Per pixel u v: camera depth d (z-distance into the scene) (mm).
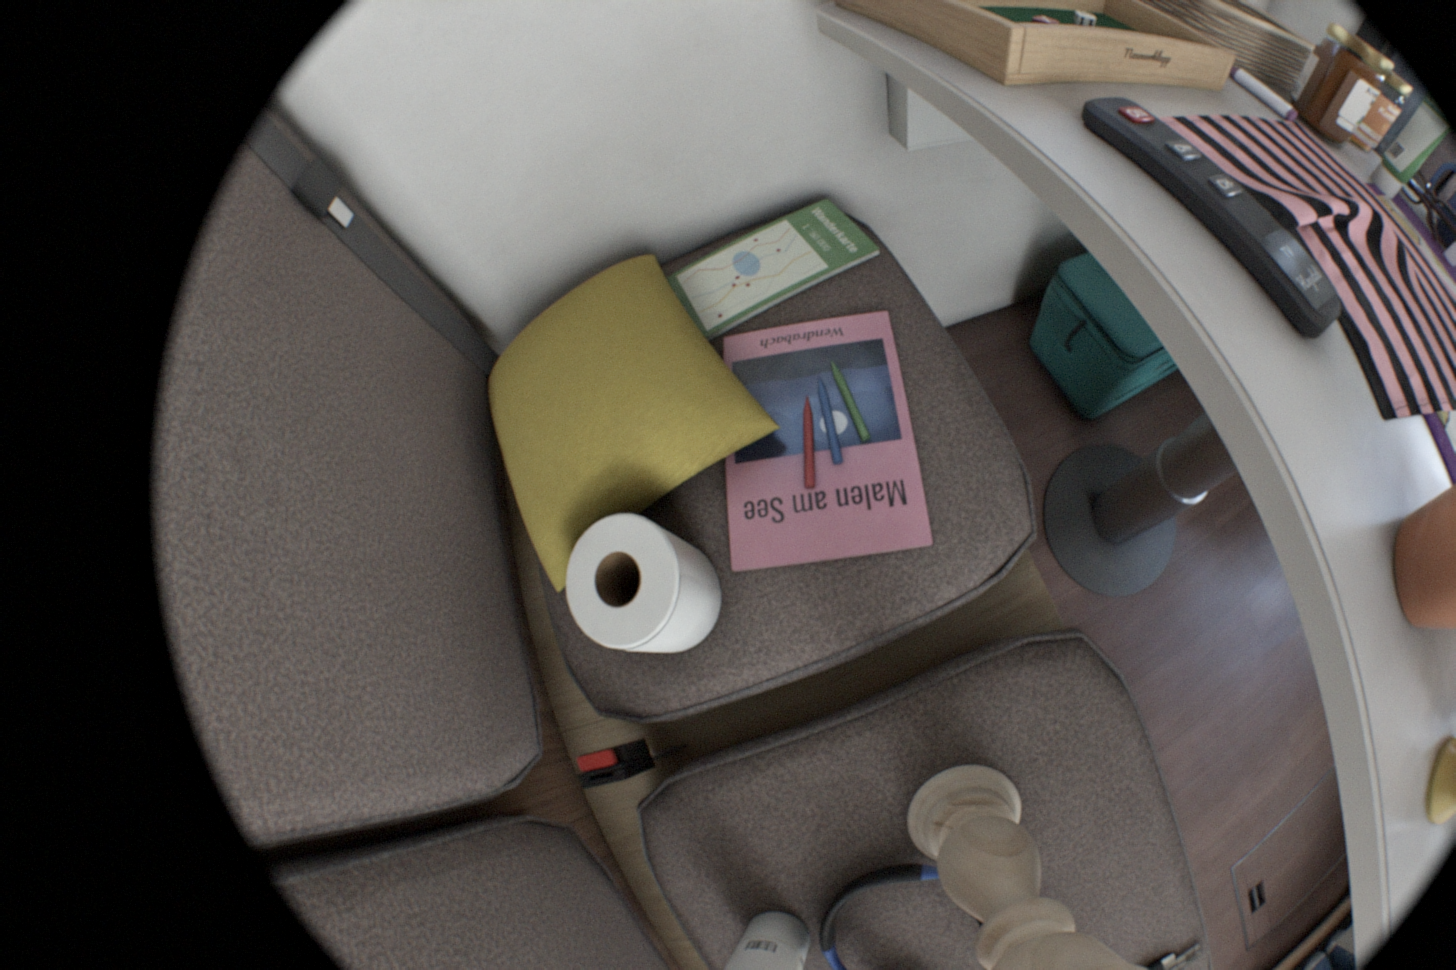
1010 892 176
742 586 417
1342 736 102
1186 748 700
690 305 508
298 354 168
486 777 245
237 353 109
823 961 297
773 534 423
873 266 517
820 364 472
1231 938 500
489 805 298
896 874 302
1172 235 158
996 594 502
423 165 265
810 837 344
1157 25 218
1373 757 84
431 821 220
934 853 297
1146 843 309
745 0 284
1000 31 169
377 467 250
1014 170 202
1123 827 319
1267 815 605
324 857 87
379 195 253
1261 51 209
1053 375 930
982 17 170
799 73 392
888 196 622
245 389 117
